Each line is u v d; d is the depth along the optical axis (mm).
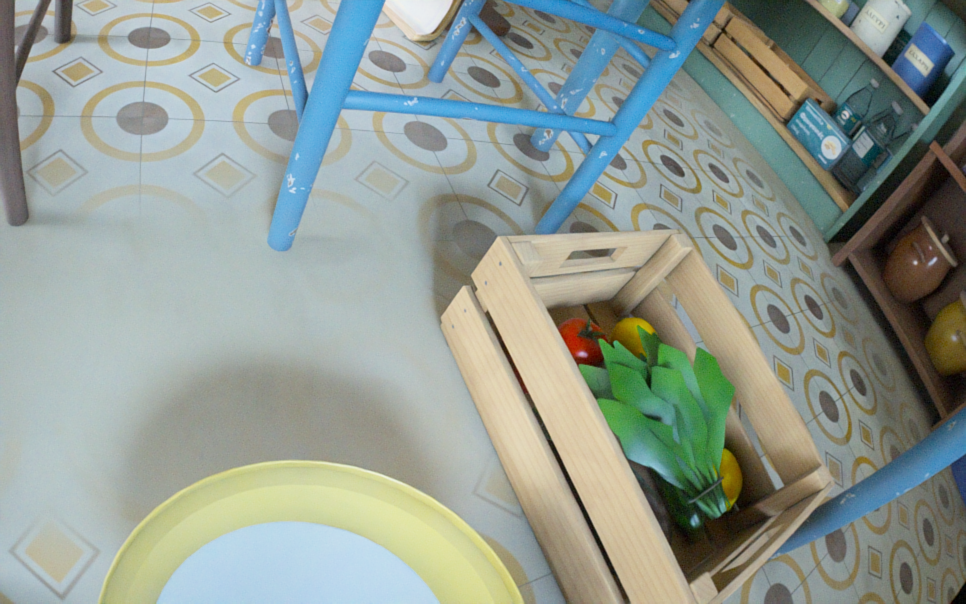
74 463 354
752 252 1032
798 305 976
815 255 1196
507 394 492
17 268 438
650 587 338
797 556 538
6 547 280
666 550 335
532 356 464
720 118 1555
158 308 483
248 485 330
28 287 432
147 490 369
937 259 1012
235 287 534
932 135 1059
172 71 719
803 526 481
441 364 568
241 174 639
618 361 536
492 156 868
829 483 442
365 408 501
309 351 520
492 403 511
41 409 369
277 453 438
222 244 562
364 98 480
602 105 1194
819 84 1585
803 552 545
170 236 542
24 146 531
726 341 583
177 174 601
